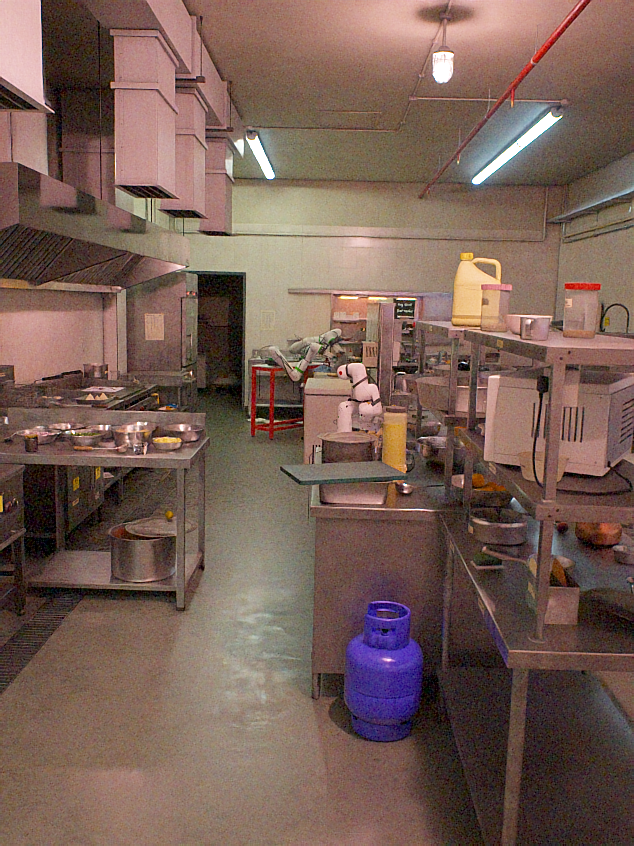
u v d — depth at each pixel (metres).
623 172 9.009
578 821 2.263
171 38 4.305
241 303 14.572
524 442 2.256
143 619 4.139
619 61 5.595
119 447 4.263
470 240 11.455
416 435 4.396
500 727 2.757
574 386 1.915
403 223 11.436
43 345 6.605
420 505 3.260
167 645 3.837
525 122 7.515
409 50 5.477
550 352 1.825
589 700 2.964
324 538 3.229
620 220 8.951
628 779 2.472
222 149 6.877
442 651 3.163
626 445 2.430
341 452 3.828
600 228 9.730
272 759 2.907
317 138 8.506
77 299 7.455
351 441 3.820
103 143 6.762
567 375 1.911
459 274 3.399
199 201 5.642
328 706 3.299
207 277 14.515
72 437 4.348
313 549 5.386
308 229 11.474
